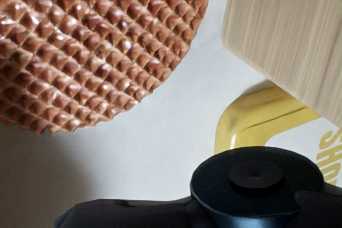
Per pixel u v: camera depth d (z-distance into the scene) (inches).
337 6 6.33
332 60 6.52
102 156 8.20
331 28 6.45
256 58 7.60
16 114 6.78
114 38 6.91
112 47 6.91
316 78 6.77
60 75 6.76
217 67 8.55
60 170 7.91
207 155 9.43
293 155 2.60
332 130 10.21
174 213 2.34
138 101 7.75
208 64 8.42
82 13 6.47
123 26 6.90
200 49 8.19
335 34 6.42
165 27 7.26
